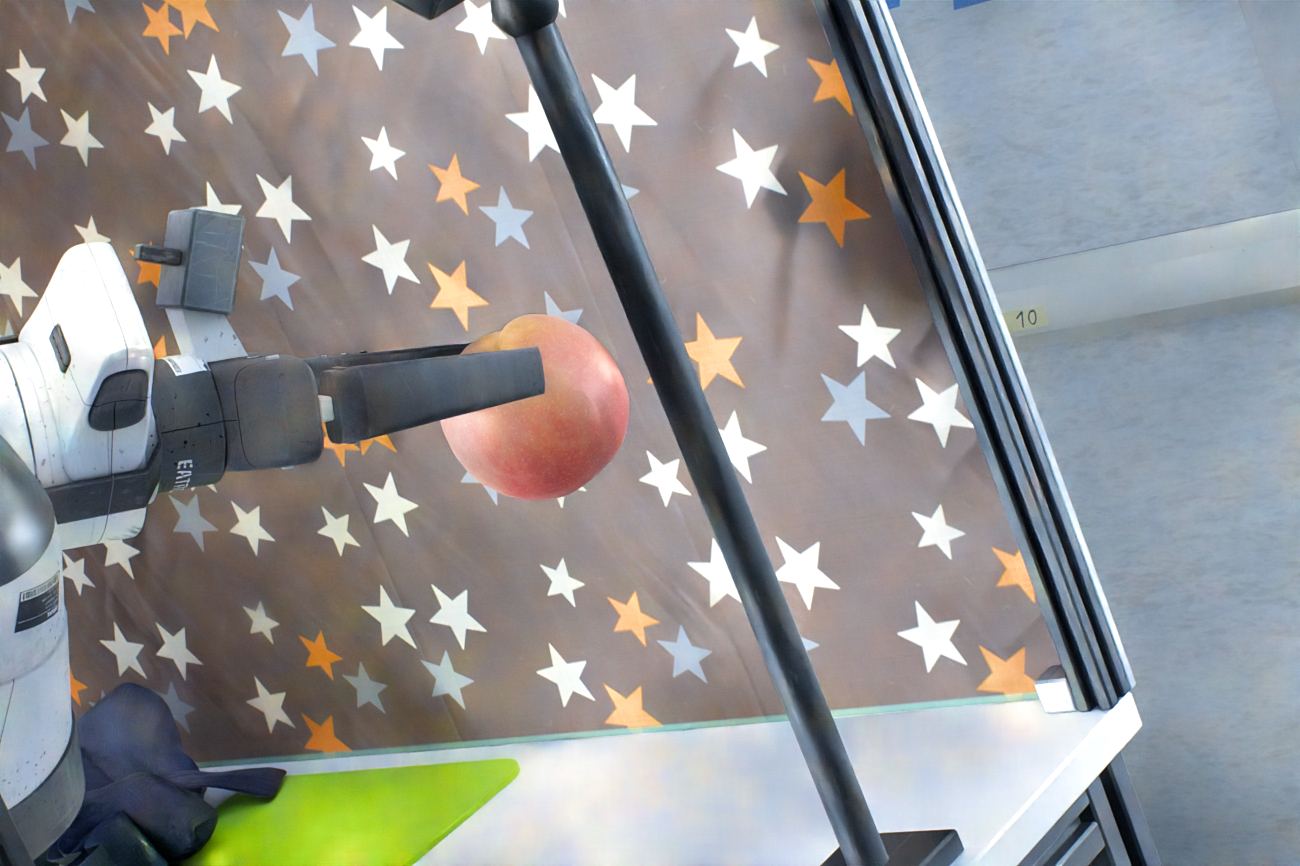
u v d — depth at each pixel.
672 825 1.399
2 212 1.675
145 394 1.118
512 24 1.133
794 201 1.330
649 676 1.521
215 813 1.610
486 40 1.398
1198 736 1.974
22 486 1.057
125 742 1.724
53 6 1.572
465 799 1.539
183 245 1.177
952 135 1.883
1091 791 1.317
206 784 1.661
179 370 1.174
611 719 1.552
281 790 1.675
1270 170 1.753
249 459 1.169
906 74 1.265
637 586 1.497
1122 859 1.330
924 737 1.382
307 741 1.717
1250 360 1.820
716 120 1.336
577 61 1.370
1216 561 1.903
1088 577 1.320
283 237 1.542
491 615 1.573
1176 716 1.978
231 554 1.684
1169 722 1.984
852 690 1.440
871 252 1.317
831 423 1.374
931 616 1.389
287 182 1.522
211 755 1.781
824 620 1.431
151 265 1.616
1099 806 1.321
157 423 1.157
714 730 1.504
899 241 1.305
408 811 1.555
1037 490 1.298
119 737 1.727
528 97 1.398
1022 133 1.850
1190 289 1.799
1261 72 1.728
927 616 1.390
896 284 1.316
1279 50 1.708
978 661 1.383
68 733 1.108
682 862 1.350
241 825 1.642
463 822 1.516
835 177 1.310
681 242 1.380
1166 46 1.759
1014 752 1.321
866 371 1.348
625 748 1.530
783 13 1.288
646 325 1.166
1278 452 1.837
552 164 1.407
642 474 1.461
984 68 1.846
